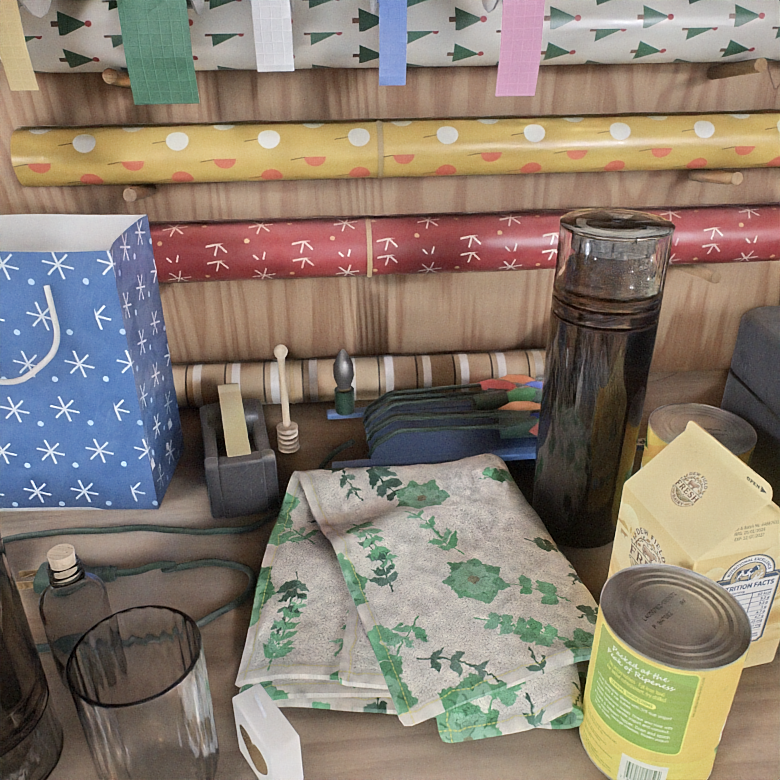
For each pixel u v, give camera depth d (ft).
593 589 1.821
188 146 2.160
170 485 2.213
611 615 1.298
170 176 2.203
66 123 2.250
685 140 2.272
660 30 2.086
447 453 2.166
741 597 1.487
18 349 1.876
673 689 1.222
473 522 1.853
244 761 1.421
